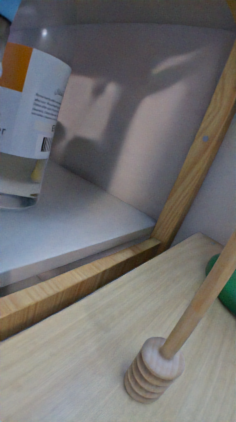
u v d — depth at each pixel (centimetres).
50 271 63.3
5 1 10.1
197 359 12.2
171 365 8.4
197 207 36.5
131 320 13.5
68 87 51.1
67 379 8.9
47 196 32.8
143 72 39.3
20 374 8.4
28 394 7.8
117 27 41.2
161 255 23.3
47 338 10.4
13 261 17.5
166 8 29.7
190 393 10.0
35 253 19.5
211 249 30.5
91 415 7.8
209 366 11.9
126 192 44.6
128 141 43.0
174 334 8.3
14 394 7.6
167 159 38.7
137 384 8.9
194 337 13.8
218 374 11.6
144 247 32.5
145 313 14.5
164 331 13.5
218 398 10.1
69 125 52.2
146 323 13.7
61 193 36.1
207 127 30.6
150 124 39.8
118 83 42.8
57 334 10.9
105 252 49.8
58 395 8.2
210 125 30.3
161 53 36.7
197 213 36.7
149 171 41.0
